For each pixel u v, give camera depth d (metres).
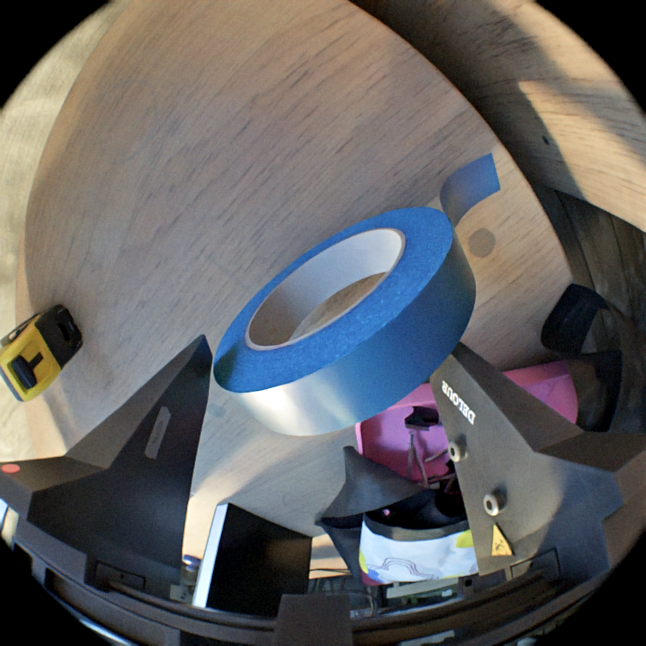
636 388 0.087
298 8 0.080
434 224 0.085
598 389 0.110
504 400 0.058
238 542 0.280
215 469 0.267
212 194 0.133
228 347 0.107
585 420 0.112
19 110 0.067
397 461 0.217
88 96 0.095
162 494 0.063
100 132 0.110
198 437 0.085
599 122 0.068
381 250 0.118
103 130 0.110
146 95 0.102
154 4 0.067
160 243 0.147
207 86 0.103
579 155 0.108
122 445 0.052
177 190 0.132
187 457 0.078
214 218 0.140
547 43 0.053
